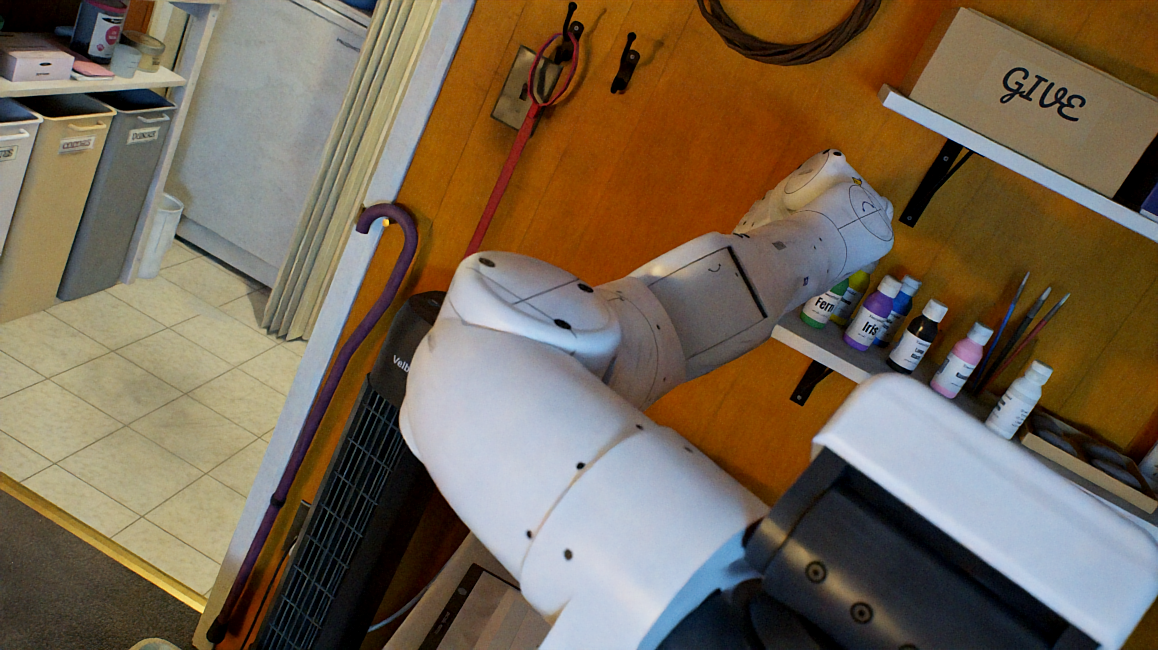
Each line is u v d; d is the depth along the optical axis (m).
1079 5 1.243
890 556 0.367
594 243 1.486
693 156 1.415
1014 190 1.317
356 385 1.656
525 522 0.424
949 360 1.257
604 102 1.428
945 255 1.360
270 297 3.061
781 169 1.388
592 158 1.453
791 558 0.377
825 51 1.301
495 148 1.488
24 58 2.160
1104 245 1.306
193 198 3.221
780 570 0.380
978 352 1.242
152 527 2.109
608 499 0.407
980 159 1.318
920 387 0.395
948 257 1.360
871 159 1.353
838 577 0.368
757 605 0.394
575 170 1.465
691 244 0.727
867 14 1.308
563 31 1.356
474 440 0.444
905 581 0.362
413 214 1.550
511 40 1.440
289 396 1.688
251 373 2.795
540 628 1.169
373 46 2.729
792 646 0.368
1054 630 0.367
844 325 1.359
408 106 1.497
